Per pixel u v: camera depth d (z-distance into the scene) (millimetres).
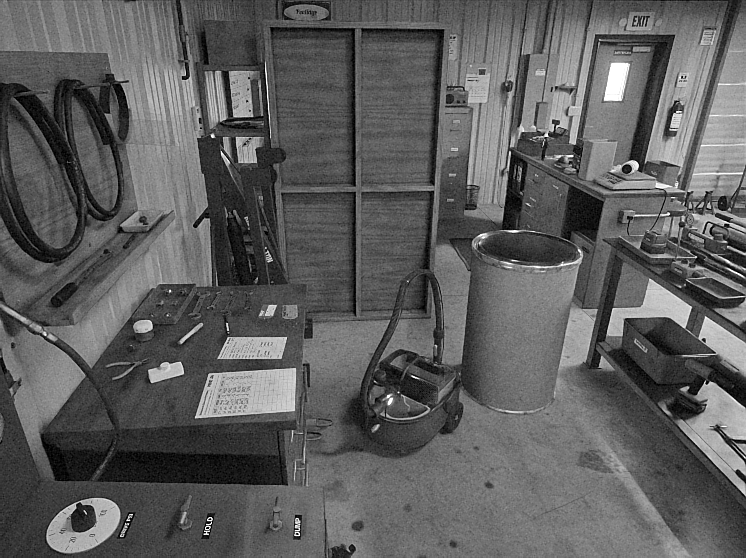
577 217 4214
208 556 955
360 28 2952
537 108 5293
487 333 2683
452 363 3248
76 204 1534
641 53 6381
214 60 3106
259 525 1030
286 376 1581
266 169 2319
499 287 2543
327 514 2172
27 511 997
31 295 1294
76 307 1249
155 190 2287
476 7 5824
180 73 2739
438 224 5957
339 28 2989
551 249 2648
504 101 6291
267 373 1595
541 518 2164
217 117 3623
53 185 1410
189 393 1501
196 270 2941
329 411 2799
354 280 3718
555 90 6196
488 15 5881
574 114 6373
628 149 6881
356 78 3062
